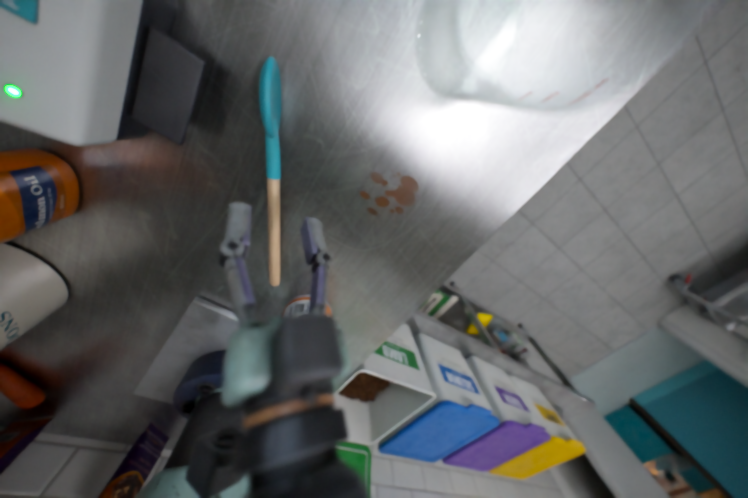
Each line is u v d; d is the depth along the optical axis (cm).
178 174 25.9
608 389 258.8
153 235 29.1
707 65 105.6
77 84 15.4
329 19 20.7
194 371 36.5
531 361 198.5
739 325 165.3
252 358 9.9
